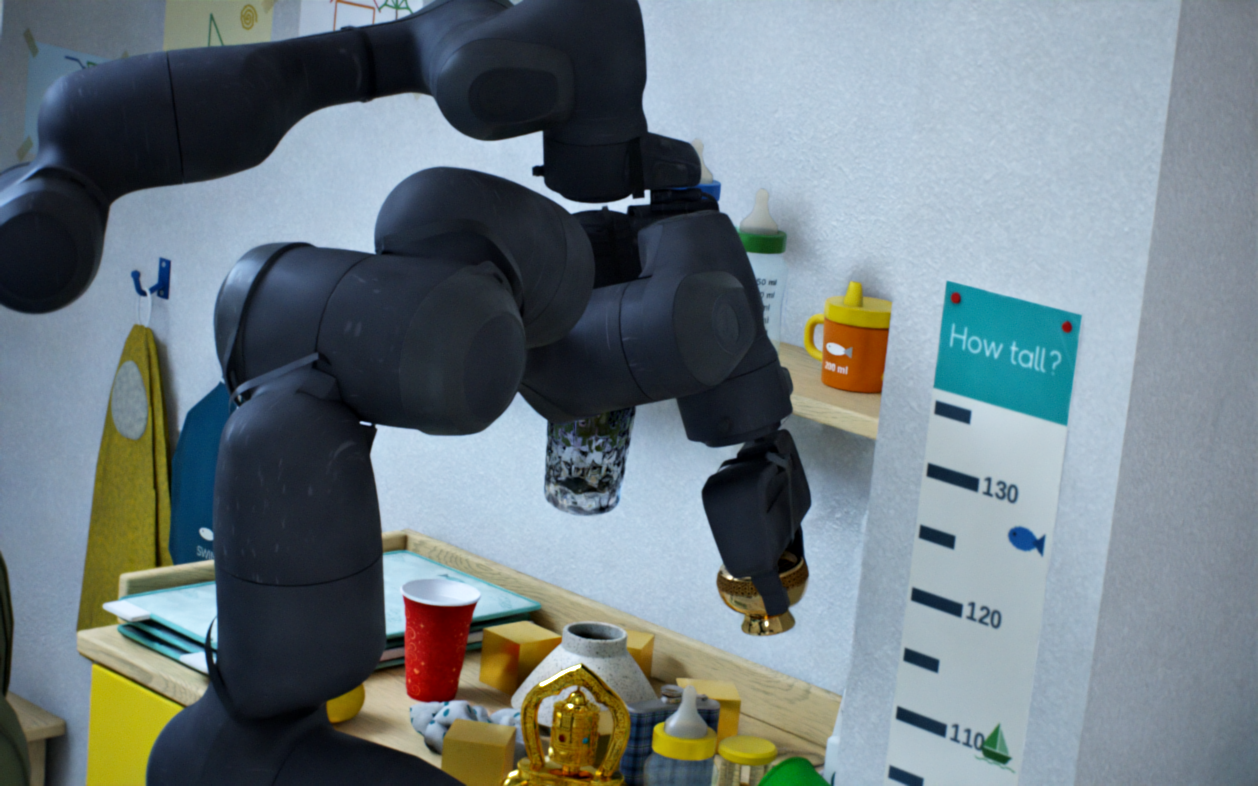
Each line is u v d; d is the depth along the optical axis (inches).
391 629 117.72
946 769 90.17
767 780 101.67
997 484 87.79
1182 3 81.69
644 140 96.41
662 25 117.58
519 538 126.30
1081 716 86.39
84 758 151.45
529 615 123.53
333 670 74.57
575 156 95.58
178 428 142.91
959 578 89.14
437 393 73.03
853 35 110.65
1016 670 87.90
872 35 109.99
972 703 89.21
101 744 118.13
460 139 126.64
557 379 88.99
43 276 90.01
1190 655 89.86
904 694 91.10
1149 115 82.77
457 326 72.96
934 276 88.83
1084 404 85.32
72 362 148.83
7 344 152.93
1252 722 93.58
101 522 145.04
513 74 93.41
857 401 105.26
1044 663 87.19
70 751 152.32
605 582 122.81
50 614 152.40
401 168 129.52
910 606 90.61
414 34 97.63
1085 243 84.77
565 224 80.08
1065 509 86.14
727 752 104.14
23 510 153.29
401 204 77.20
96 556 145.50
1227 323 87.05
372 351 73.55
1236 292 87.02
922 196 88.87
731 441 92.06
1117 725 87.77
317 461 72.73
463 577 125.31
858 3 110.33
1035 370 86.41
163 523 142.43
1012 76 86.06
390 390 73.65
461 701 109.24
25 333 151.63
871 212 110.84
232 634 74.73
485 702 114.94
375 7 129.72
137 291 141.49
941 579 89.65
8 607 56.02
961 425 88.56
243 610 74.12
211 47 93.76
